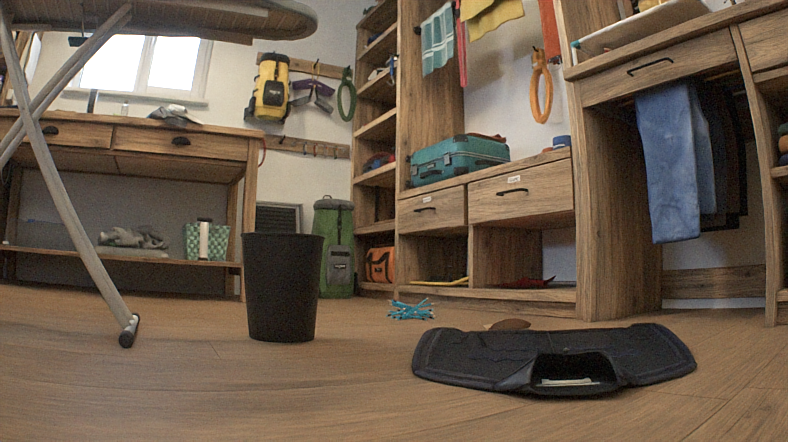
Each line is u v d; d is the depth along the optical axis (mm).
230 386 599
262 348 938
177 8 1085
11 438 248
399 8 2818
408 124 2734
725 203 1173
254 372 704
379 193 3328
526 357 819
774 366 501
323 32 3281
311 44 3222
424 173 2363
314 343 1051
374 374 742
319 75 3223
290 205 2989
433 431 455
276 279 1036
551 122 2293
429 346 980
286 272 1042
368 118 3347
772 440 267
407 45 2798
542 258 2296
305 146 3101
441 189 2280
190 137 2112
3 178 1913
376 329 1355
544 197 1671
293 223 2964
